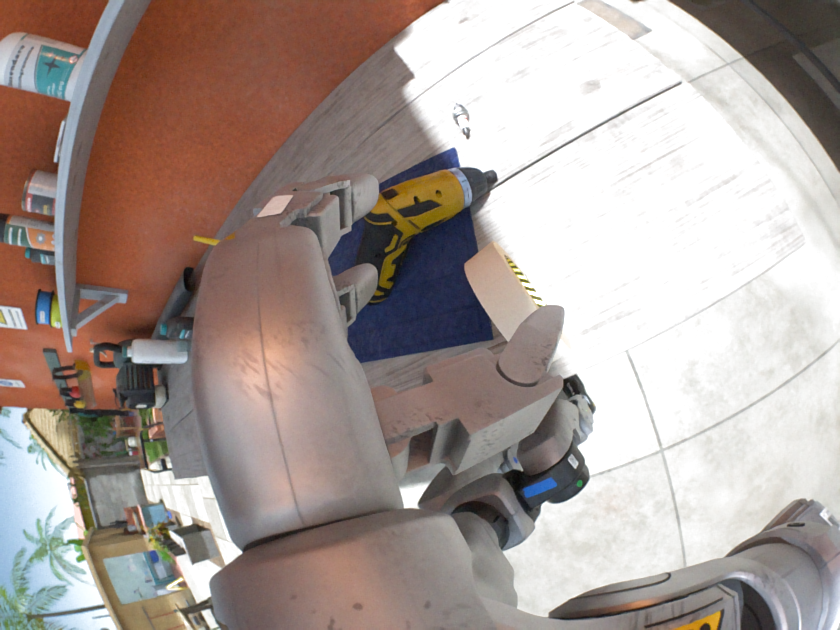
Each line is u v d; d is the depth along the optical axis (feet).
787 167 1.750
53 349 2.590
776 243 0.528
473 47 1.188
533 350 0.305
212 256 0.220
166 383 3.479
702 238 0.686
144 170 1.617
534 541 3.250
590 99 0.890
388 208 0.908
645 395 2.826
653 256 0.777
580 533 2.956
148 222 2.056
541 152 0.995
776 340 1.946
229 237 2.040
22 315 1.736
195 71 1.212
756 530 1.626
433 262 1.192
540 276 0.977
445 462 0.284
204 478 9.365
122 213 1.805
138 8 0.560
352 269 0.590
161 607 11.573
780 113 1.656
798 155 1.599
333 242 0.391
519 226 1.029
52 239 1.145
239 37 1.160
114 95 0.996
